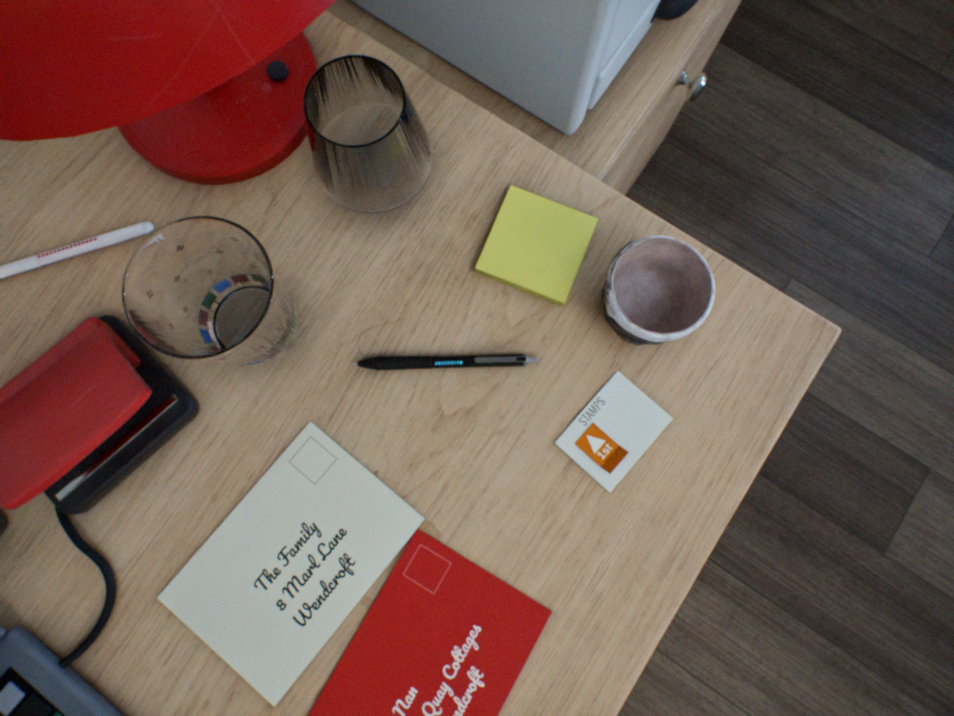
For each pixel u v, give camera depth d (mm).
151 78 125
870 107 1338
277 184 505
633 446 464
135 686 434
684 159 1314
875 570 1159
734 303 488
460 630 439
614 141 645
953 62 1358
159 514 456
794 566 1160
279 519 453
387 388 474
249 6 124
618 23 520
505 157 511
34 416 405
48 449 392
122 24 116
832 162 1314
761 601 1148
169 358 478
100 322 447
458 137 514
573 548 453
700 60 888
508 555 451
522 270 482
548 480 462
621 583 448
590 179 507
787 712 1113
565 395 474
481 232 498
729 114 1334
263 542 450
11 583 447
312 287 489
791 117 1333
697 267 437
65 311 484
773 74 1352
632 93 655
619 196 505
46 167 507
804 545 1167
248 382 474
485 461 464
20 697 416
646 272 477
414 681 433
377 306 486
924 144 1322
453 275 491
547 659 438
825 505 1181
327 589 444
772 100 1341
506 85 621
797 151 1319
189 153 490
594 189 506
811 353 481
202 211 500
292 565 447
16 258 492
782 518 1176
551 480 462
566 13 488
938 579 1157
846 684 1123
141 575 448
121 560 450
